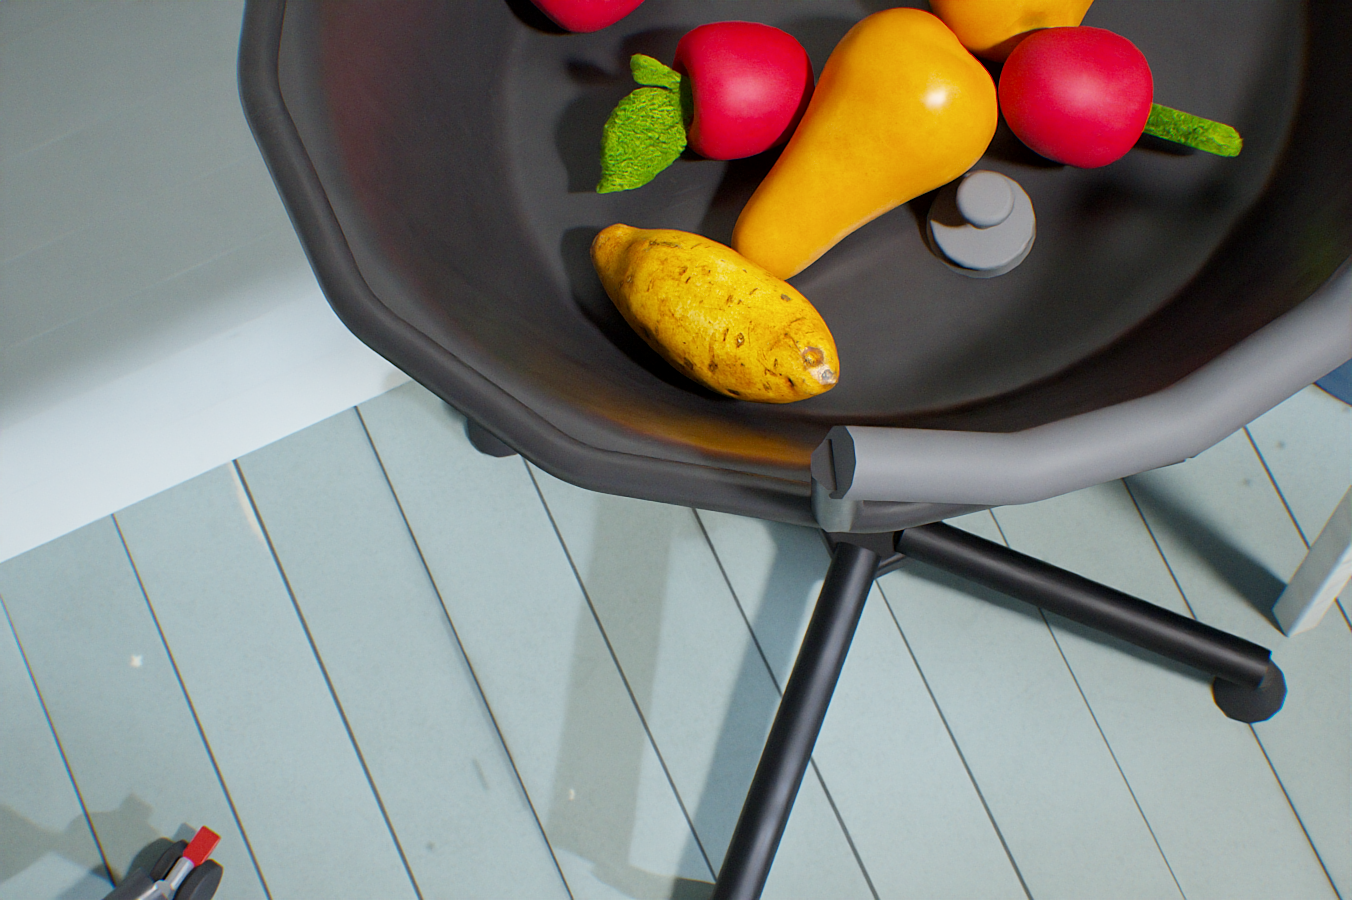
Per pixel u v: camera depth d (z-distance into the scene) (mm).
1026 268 1108
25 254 1482
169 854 1768
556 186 1125
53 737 1831
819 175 1075
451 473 1867
